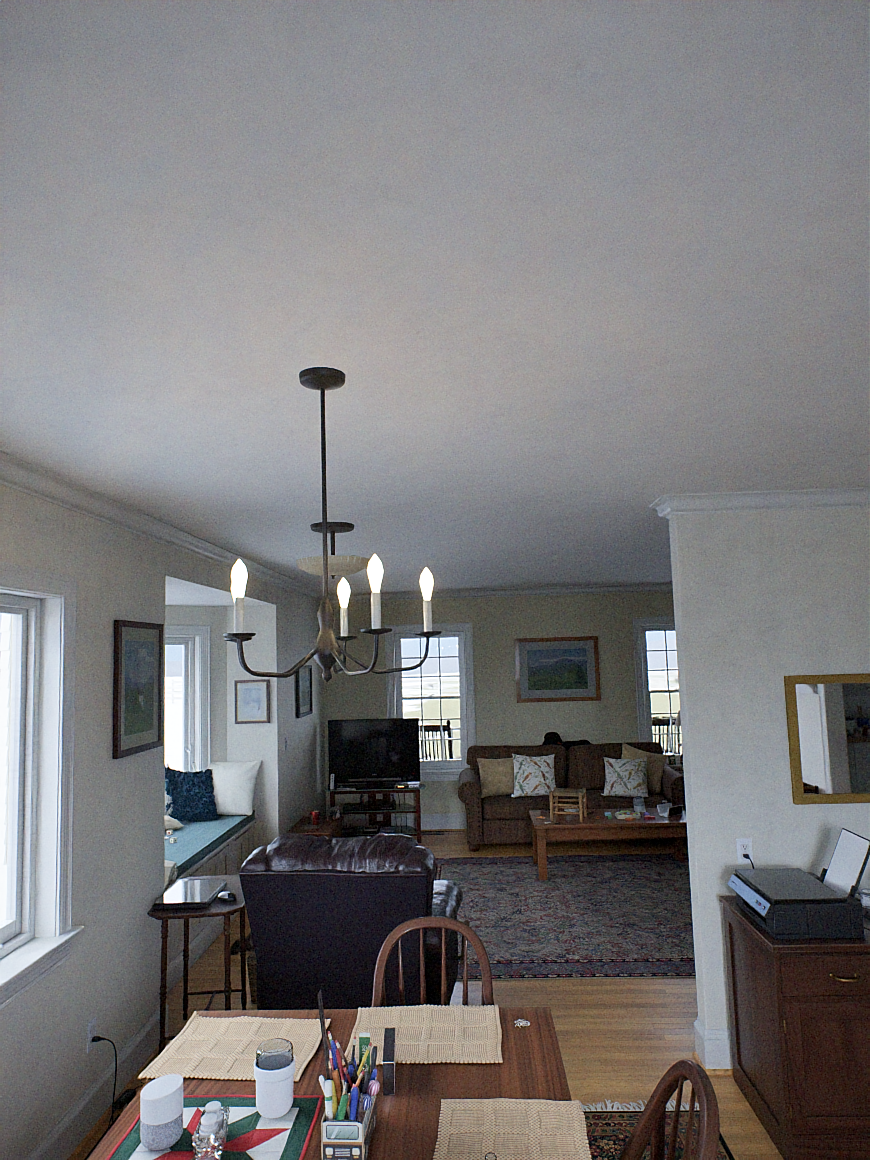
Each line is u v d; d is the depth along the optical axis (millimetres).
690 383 2111
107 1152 1807
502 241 1357
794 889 3017
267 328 1683
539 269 1460
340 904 3564
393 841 3672
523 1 860
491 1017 2412
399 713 8551
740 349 1881
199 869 5041
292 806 6841
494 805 7410
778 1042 2839
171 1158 1773
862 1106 2803
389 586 7820
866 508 3635
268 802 6340
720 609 3619
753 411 2378
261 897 3617
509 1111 1918
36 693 2987
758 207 1276
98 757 3307
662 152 1128
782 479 3358
